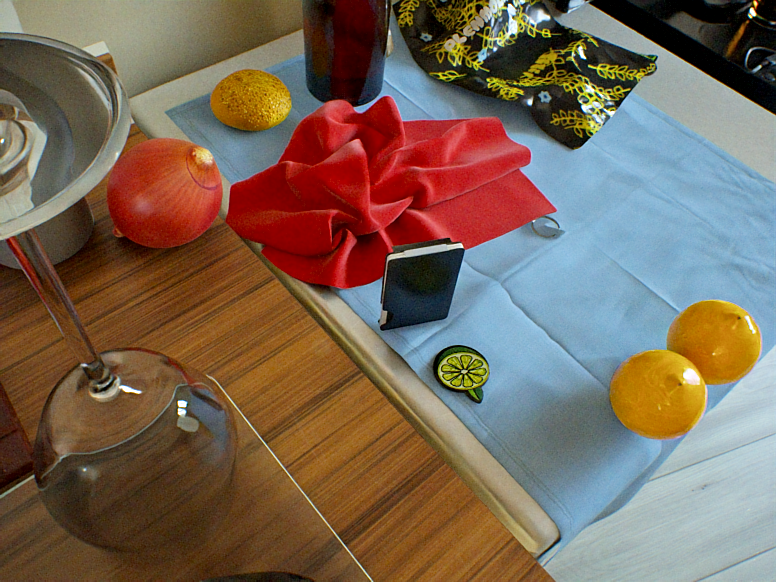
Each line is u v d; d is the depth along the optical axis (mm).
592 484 455
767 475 1373
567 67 709
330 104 642
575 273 564
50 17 622
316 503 365
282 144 631
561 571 1231
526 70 726
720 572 1251
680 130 687
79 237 448
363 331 516
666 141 675
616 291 556
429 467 382
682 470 1366
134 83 728
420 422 481
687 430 436
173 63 744
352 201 542
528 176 630
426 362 501
